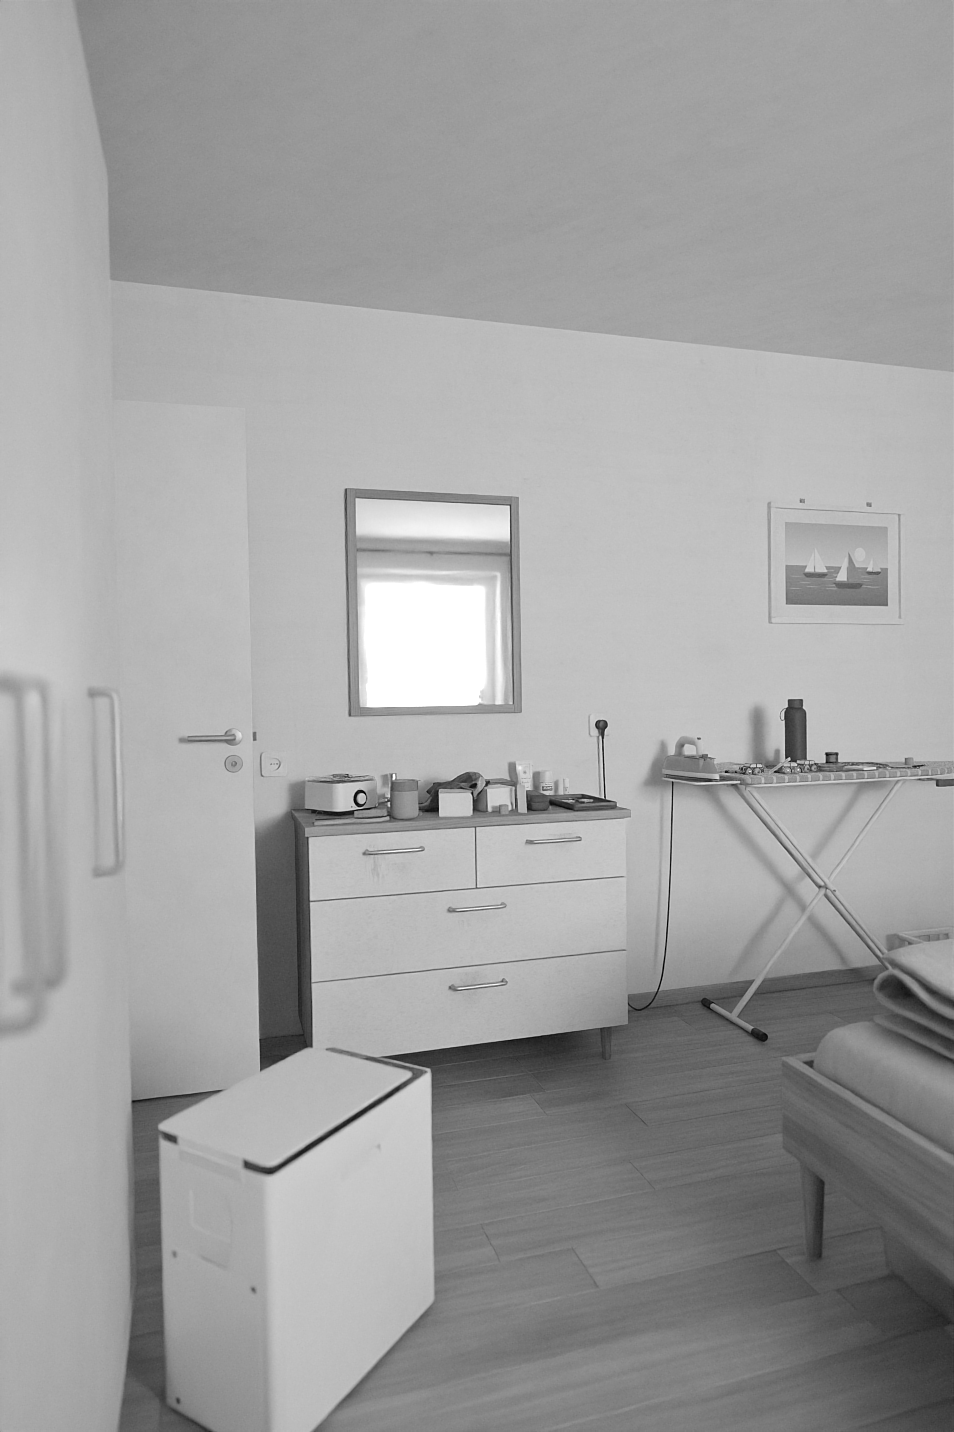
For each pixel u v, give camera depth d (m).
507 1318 1.652
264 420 2.857
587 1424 1.409
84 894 1.101
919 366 3.556
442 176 2.208
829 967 3.510
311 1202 1.391
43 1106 0.813
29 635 0.800
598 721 3.178
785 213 2.404
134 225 2.411
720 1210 1.986
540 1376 1.510
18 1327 0.694
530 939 2.686
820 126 2.037
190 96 1.901
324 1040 2.516
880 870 3.570
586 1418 1.421
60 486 0.992
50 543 0.919
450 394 3.030
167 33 1.721
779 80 1.882
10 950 0.697
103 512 1.404
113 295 2.723
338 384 2.922
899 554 3.548
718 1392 1.469
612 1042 2.958
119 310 2.729
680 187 2.273
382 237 2.495
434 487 3.020
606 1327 1.624
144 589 2.546
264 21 1.695
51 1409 0.817
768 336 3.232
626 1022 2.782
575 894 2.725
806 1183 1.811
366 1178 1.511
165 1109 2.524
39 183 0.905
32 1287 0.748
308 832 2.476
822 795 3.485
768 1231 1.906
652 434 3.247
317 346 2.900
